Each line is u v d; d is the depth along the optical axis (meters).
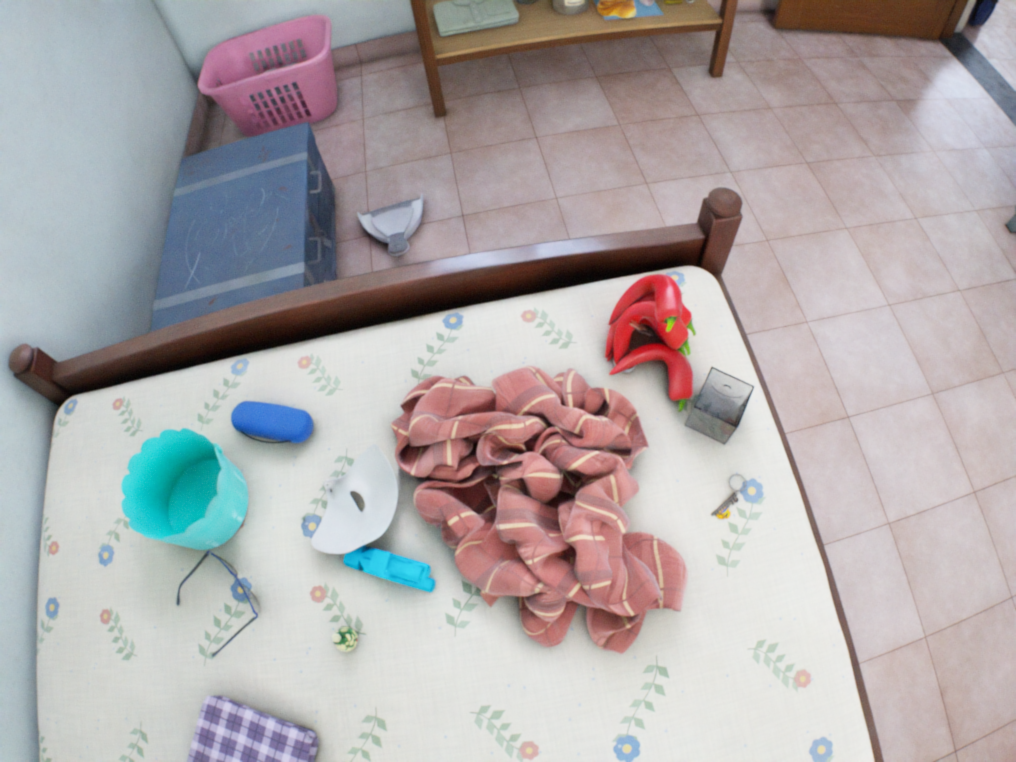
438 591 0.874
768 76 2.122
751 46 2.220
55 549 0.935
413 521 0.924
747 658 0.796
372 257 1.828
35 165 1.171
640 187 1.878
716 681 0.787
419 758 0.762
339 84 2.270
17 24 1.079
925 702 1.127
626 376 1.011
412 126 2.098
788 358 1.566
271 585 0.890
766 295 1.662
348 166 2.029
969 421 1.430
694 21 1.894
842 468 1.414
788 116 2.007
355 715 0.794
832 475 1.409
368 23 2.174
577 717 0.780
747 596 0.833
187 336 1.070
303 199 1.539
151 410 1.052
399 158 2.023
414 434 0.909
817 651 0.789
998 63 2.175
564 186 1.901
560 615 0.840
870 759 0.715
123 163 1.596
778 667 0.786
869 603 1.255
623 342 0.983
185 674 0.828
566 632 0.825
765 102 2.048
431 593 0.873
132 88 1.669
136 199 1.662
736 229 1.079
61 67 1.276
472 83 2.191
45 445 1.109
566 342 1.049
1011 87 2.090
